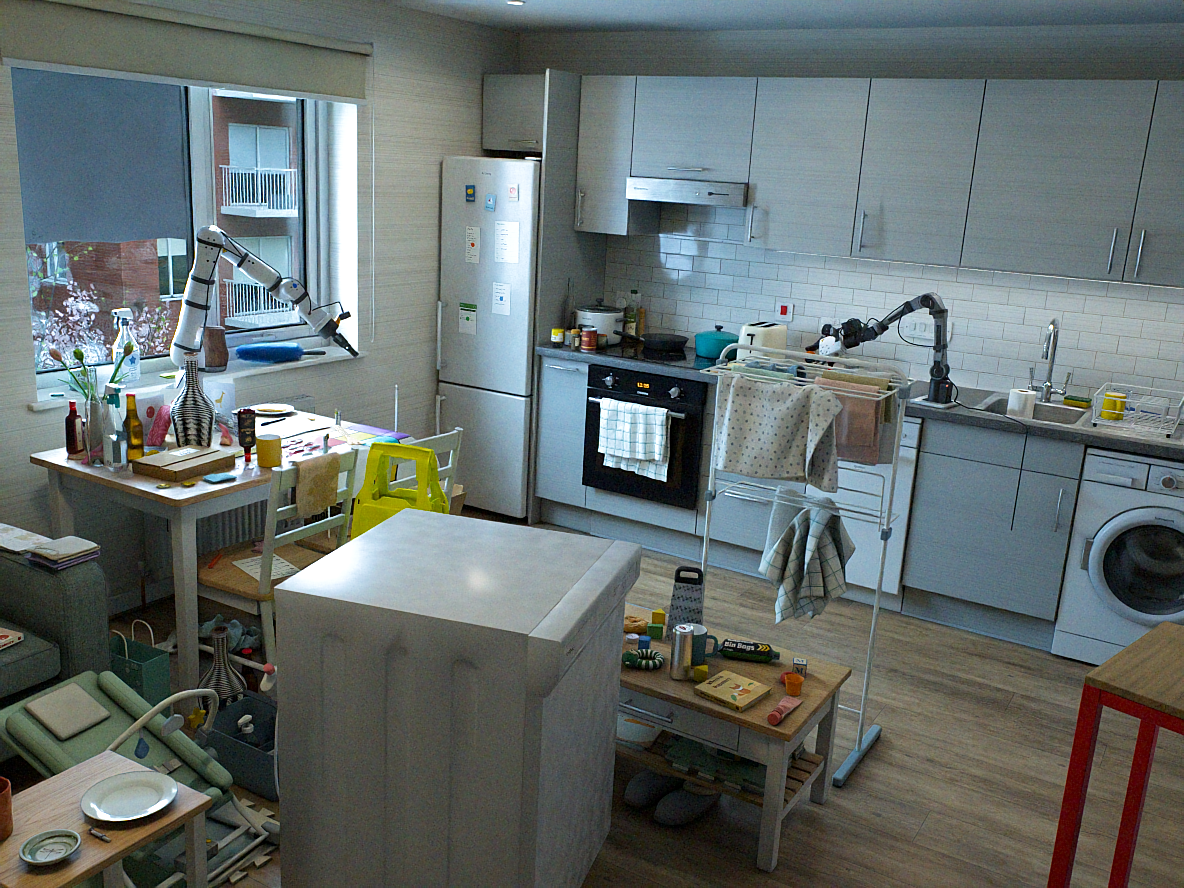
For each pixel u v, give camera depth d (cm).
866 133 451.2
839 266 500.7
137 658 338.8
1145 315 439.6
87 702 282.2
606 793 280.5
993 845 304.9
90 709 280.6
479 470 551.8
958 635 444.6
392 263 514.6
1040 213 422.7
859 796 324.9
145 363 429.2
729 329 535.3
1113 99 402.7
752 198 482.2
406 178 512.4
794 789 297.3
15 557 310.9
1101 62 431.6
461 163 521.4
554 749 228.9
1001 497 426.4
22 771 313.8
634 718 301.6
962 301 475.4
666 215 541.3
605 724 269.8
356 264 495.1
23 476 376.3
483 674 219.4
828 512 340.8
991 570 433.9
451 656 220.7
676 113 493.4
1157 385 442.2
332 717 233.3
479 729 222.7
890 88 442.9
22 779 310.0
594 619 235.8
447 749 226.2
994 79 422.2
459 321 540.0
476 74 542.1
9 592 310.8
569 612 225.9
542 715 217.6
